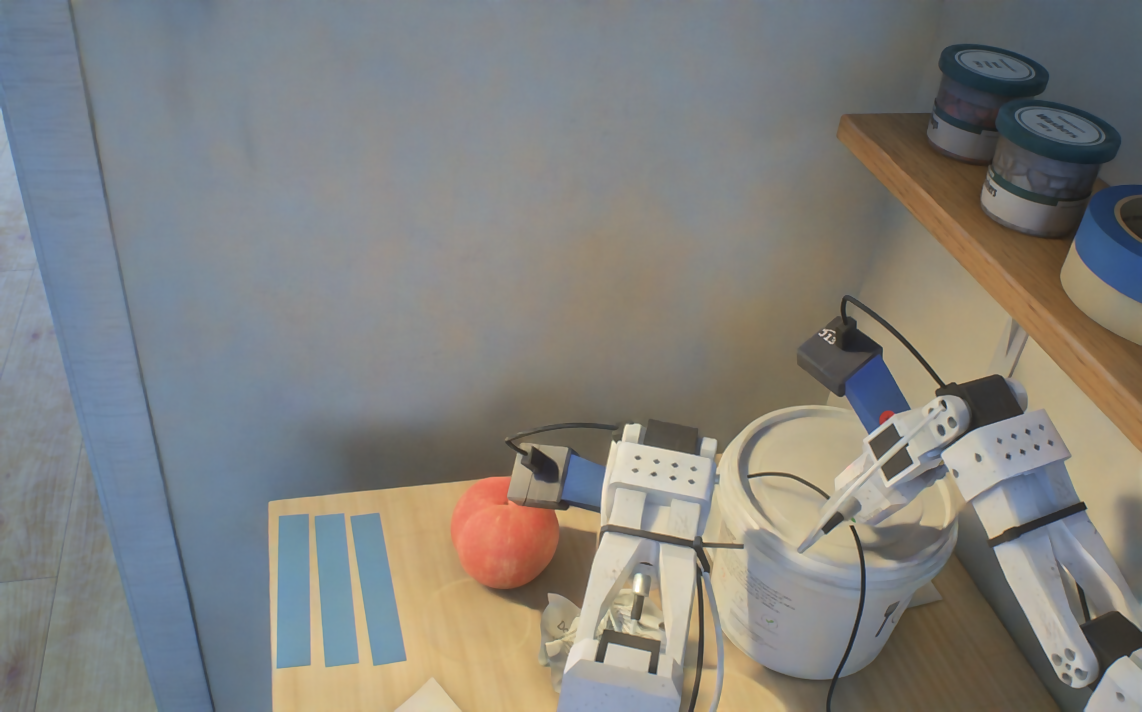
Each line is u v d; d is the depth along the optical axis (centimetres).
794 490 72.2
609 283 95.4
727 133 88.8
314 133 80.0
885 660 77.4
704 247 95.5
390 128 81.2
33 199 76.8
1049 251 60.7
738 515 70.3
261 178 81.1
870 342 59.4
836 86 88.6
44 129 73.3
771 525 68.4
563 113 84.0
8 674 155.9
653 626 73.6
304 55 76.1
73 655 159.9
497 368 98.3
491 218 88.3
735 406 109.0
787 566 67.6
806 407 78.5
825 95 88.9
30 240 253.9
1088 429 73.3
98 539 179.4
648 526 53.5
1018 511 50.7
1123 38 67.2
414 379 96.7
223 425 94.6
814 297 102.5
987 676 76.9
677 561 51.9
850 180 94.9
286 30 74.7
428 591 79.2
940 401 53.7
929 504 72.3
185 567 104.1
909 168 68.2
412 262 89.0
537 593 80.0
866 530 69.7
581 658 45.1
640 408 105.8
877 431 57.5
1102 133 60.4
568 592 80.3
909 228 94.0
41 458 193.9
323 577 79.3
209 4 72.3
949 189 66.2
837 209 96.6
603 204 90.2
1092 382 52.0
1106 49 68.7
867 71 88.4
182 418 93.0
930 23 87.0
